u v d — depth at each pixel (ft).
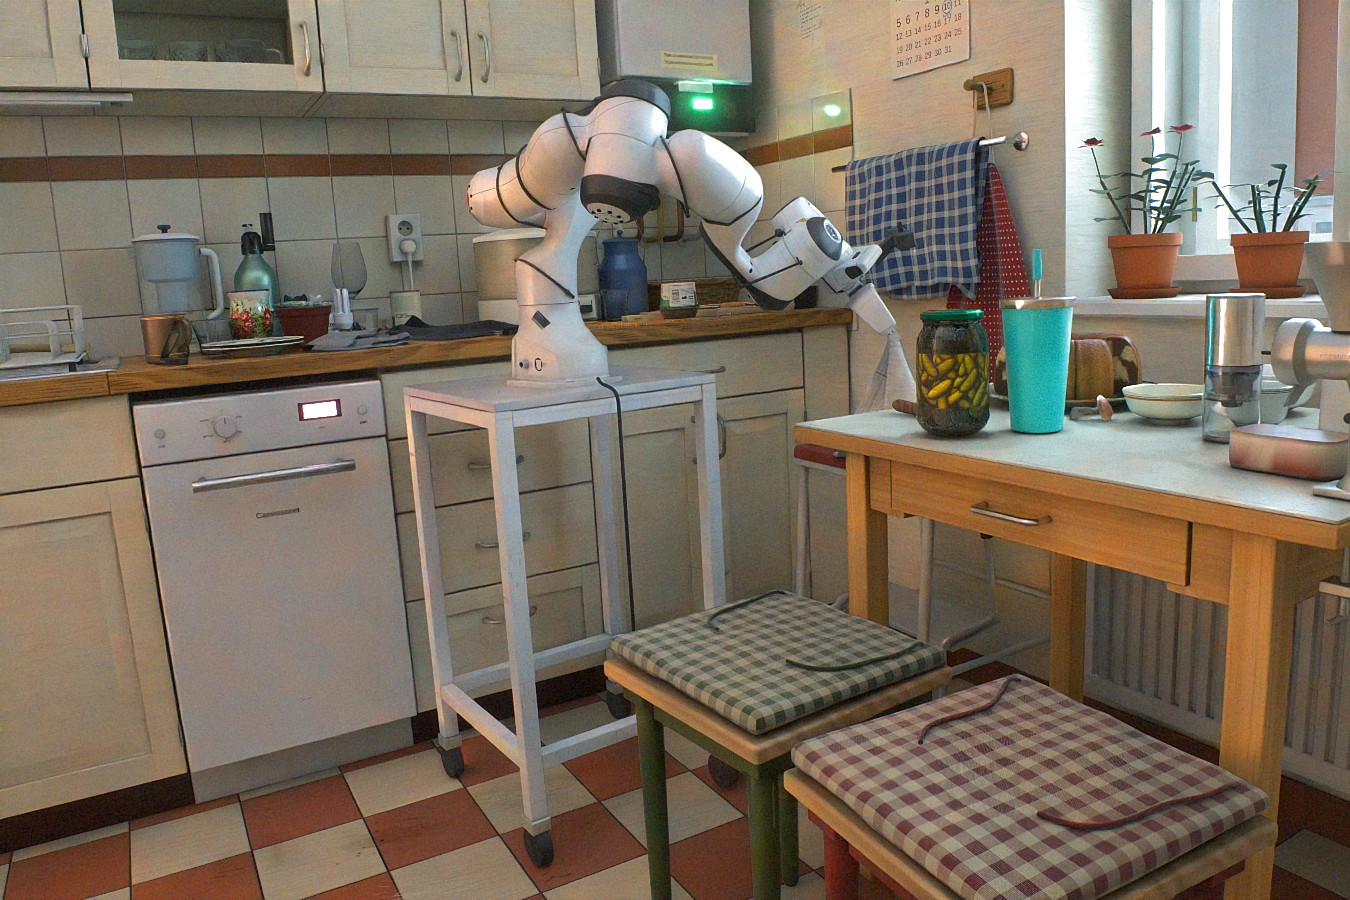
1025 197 6.414
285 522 6.038
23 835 5.747
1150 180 5.598
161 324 5.971
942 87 6.912
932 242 6.818
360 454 6.220
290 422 5.969
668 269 9.383
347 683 6.353
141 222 7.115
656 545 7.494
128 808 6.034
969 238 6.532
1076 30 6.018
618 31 7.783
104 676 5.684
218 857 5.612
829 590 8.415
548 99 7.554
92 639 5.629
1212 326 3.798
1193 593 3.282
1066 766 3.047
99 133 6.904
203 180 7.290
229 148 7.351
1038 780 2.991
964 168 6.483
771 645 4.198
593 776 6.367
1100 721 3.329
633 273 8.245
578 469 7.081
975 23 6.570
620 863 5.399
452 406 5.399
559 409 5.140
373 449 6.258
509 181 5.326
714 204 4.743
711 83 8.133
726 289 8.823
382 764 6.668
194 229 7.301
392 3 6.851
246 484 5.717
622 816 5.869
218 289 7.163
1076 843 2.666
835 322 7.989
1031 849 2.662
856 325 8.059
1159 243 5.672
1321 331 2.926
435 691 6.381
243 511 5.905
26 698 5.487
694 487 7.597
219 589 5.888
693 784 6.197
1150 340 5.757
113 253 7.048
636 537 7.397
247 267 7.097
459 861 5.480
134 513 5.663
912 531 7.836
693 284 7.455
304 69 6.613
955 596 7.499
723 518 7.769
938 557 7.610
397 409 6.373
